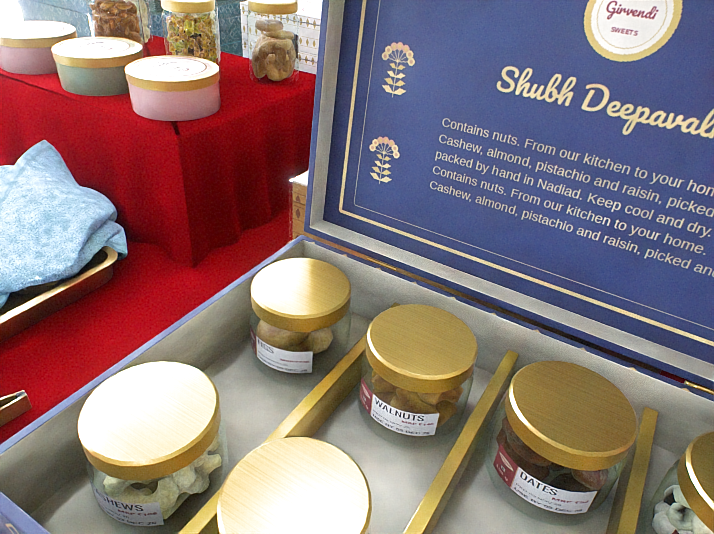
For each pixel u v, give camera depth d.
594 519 0.301
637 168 0.311
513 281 0.376
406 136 0.377
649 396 0.332
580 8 0.296
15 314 0.490
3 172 0.607
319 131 0.392
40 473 0.279
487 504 0.304
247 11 0.981
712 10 0.268
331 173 0.420
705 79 0.280
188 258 0.614
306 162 0.761
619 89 0.301
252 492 0.233
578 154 0.324
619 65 0.297
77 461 0.299
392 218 0.407
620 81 0.299
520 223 0.358
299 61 0.972
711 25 0.271
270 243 0.668
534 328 0.355
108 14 0.719
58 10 1.103
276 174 0.711
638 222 0.321
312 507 0.229
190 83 0.582
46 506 0.287
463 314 0.377
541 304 0.367
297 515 0.226
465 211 0.375
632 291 0.338
